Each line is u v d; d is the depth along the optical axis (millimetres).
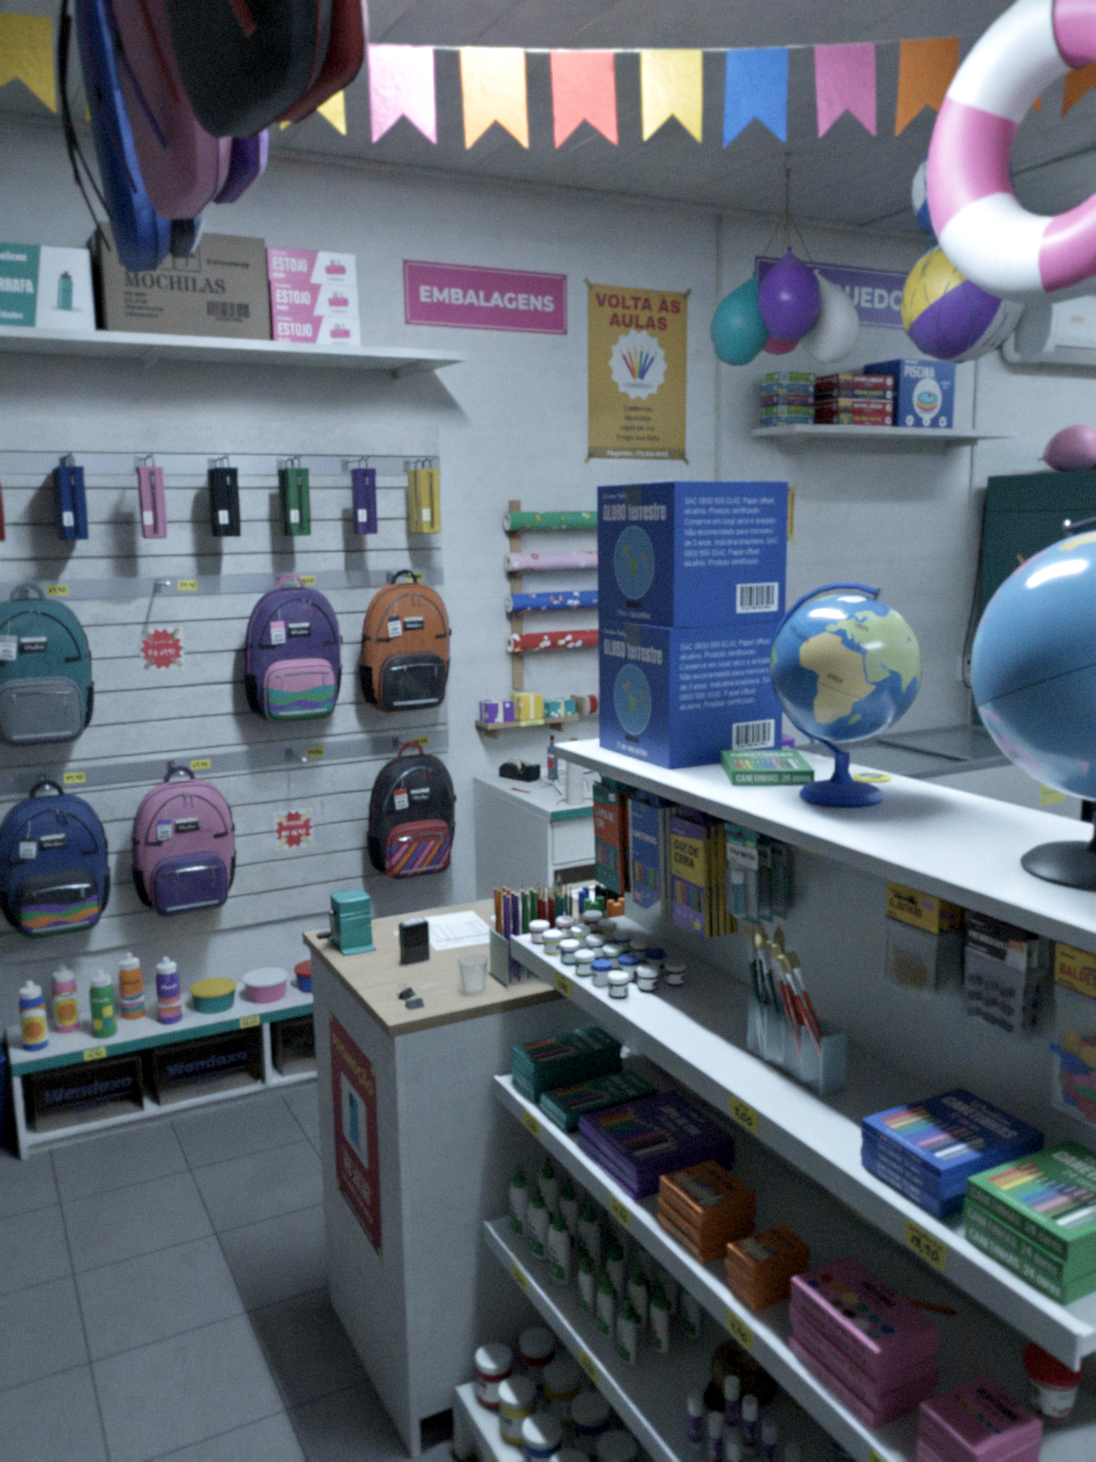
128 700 3519
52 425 3307
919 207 2881
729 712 1921
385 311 3720
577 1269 2071
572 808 3631
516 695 4080
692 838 1847
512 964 2275
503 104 2262
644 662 1919
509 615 4089
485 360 3901
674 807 1945
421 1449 2272
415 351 3478
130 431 3405
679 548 1823
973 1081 1492
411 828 3779
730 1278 1560
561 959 2009
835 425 4298
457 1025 2145
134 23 1442
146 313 3139
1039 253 2066
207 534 3551
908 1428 1325
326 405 3679
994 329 2840
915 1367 1341
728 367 4350
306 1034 3948
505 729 4152
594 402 4113
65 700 3224
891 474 4796
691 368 4276
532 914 2272
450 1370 2257
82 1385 2455
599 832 2121
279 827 3798
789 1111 1500
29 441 3286
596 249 4026
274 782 3768
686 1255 1642
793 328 3495
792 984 1544
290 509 3450
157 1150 3376
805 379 4352
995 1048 1454
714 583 1867
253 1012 3597
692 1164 1817
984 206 2153
